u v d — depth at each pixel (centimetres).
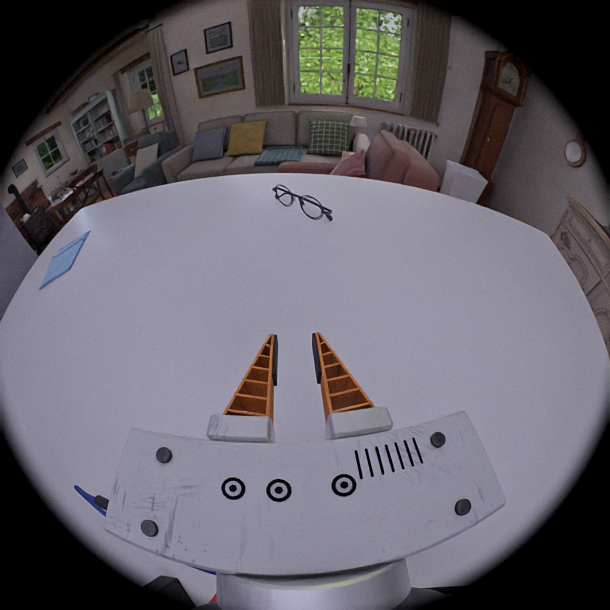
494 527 8.3
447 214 39.3
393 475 5.1
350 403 10.4
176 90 152.2
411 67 114.3
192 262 31.0
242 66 135.5
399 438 6.2
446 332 23.3
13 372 16.4
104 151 251.4
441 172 206.8
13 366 17.2
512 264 30.8
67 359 20.6
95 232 41.6
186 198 44.7
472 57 74.6
